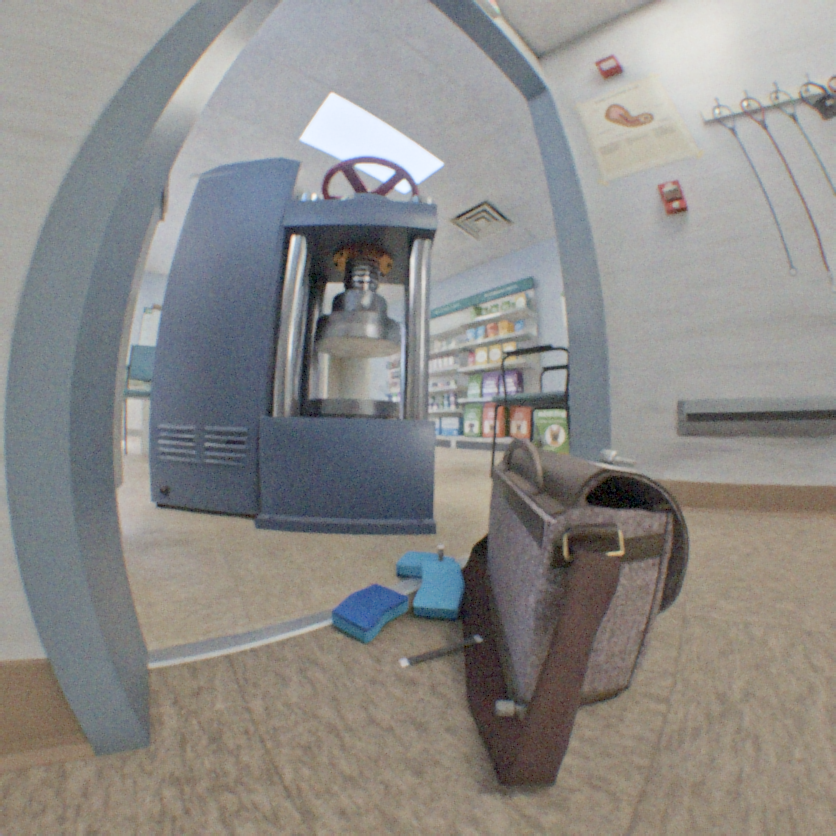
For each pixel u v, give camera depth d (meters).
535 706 0.141
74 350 0.120
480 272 4.084
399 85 1.417
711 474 0.728
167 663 0.207
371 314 0.864
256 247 0.787
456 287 4.426
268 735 0.162
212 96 1.220
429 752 0.166
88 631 0.106
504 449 3.214
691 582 0.376
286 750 0.151
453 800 0.118
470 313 3.973
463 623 0.367
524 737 0.131
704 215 0.699
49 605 0.090
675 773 0.093
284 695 0.216
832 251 0.372
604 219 0.998
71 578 0.107
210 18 0.123
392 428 0.786
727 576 0.356
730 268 0.662
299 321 0.815
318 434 0.762
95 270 0.128
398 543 0.681
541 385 1.878
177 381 0.743
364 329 0.850
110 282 0.164
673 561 0.212
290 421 0.754
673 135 0.708
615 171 0.929
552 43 0.973
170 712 0.149
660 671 0.213
